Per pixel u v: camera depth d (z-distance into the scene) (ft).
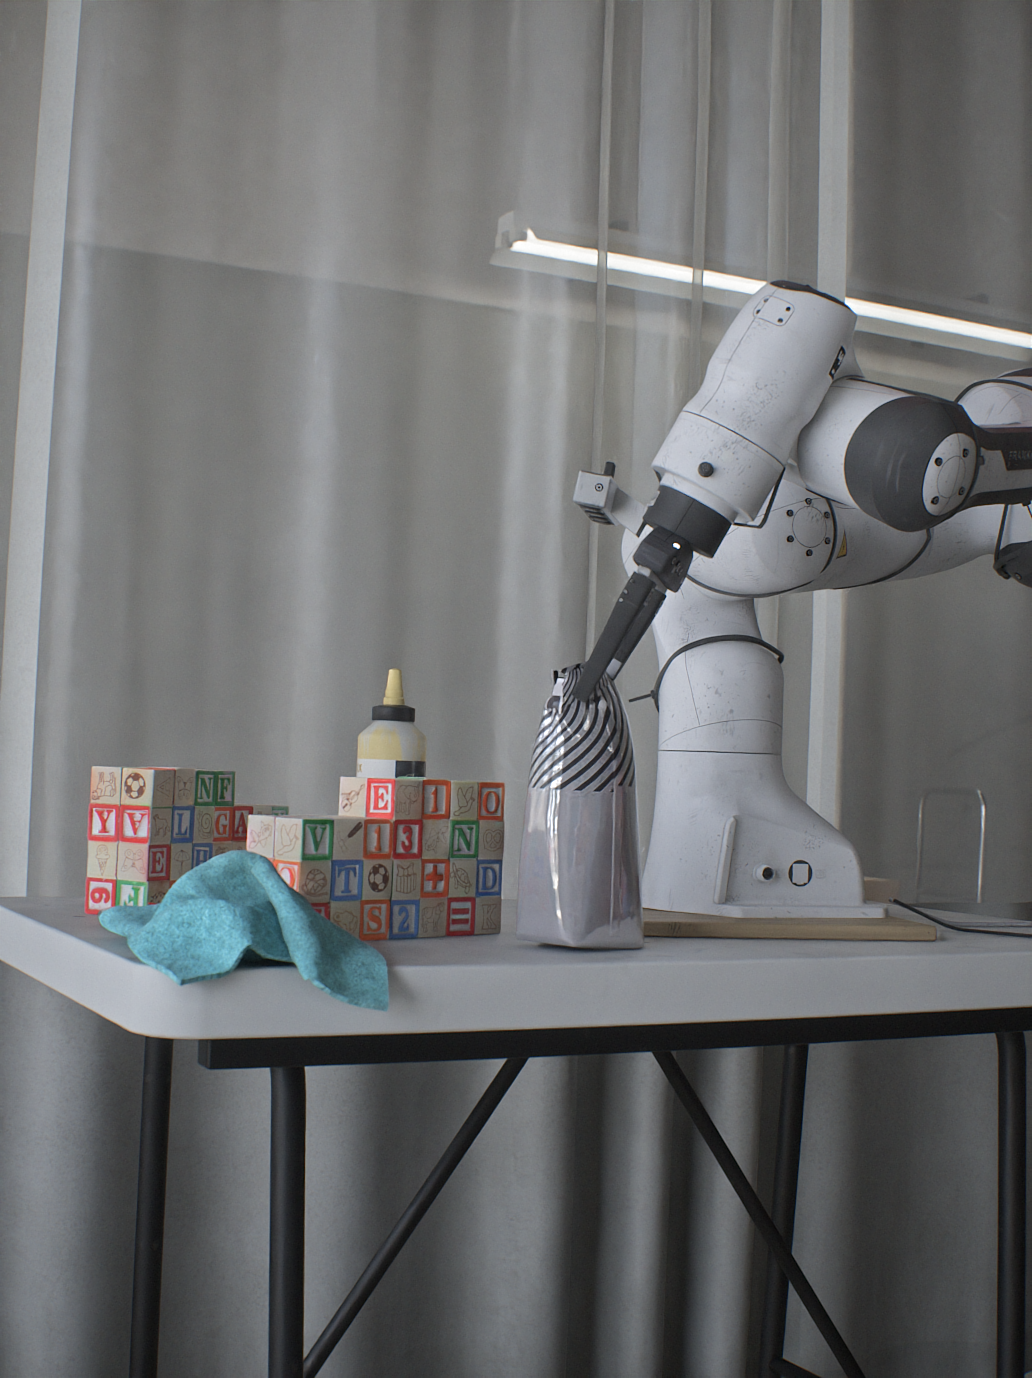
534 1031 4.296
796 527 5.048
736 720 5.237
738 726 5.238
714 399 4.414
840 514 5.304
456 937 4.651
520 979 4.070
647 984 4.217
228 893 3.945
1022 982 4.734
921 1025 4.818
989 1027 4.925
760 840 5.199
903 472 4.349
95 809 4.884
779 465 4.444
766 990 4.366
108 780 4.871
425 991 3.965
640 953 4.406
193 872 3.932
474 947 4.410
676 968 4.254
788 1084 6.103
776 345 4.366
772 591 5.197
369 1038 4.107
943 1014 4.853
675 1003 4.250
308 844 4.330
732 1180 5.367
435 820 4.639
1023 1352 5.095
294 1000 3.829
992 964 4.689
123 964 3.847
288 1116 4.177
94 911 4.863
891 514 4.424
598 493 4.414
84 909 5.010
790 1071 6.101
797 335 4.365
